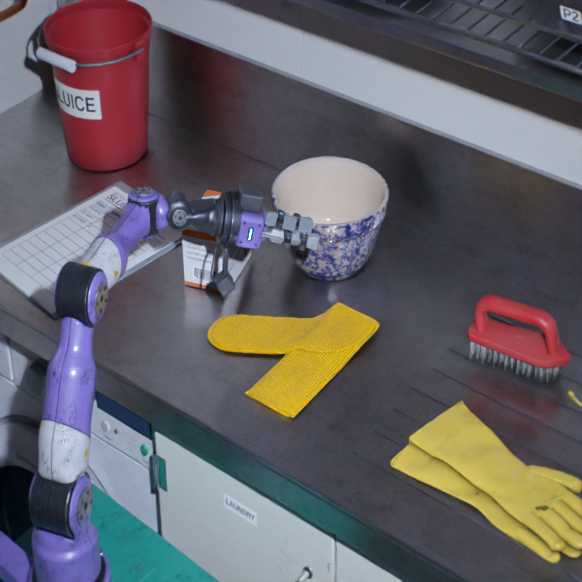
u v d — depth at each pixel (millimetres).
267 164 2558
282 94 2469
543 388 2030
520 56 1844
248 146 2575
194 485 2082
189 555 2158
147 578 2047
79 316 1802
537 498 1820
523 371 2048
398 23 1934
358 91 2368
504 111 2183
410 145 2317
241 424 1982
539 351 2029
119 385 2074
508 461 1877
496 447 1903
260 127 2536
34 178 2538
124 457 2240
